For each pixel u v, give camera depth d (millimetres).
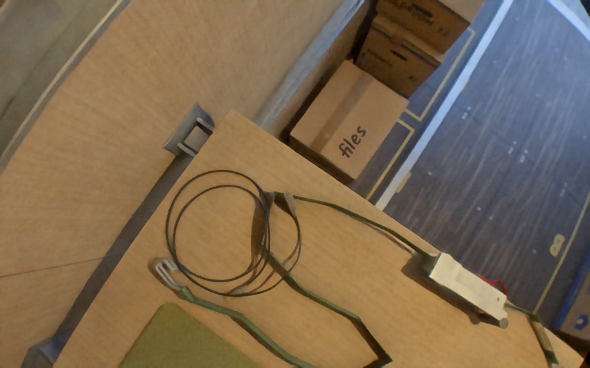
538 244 1459
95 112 323
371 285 479
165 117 460
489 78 1571
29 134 258
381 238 488
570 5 1649
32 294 399
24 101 219
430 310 474
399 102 1200
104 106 330
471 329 469
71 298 522
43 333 488
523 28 1613
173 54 382
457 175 1505
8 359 404
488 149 1522
